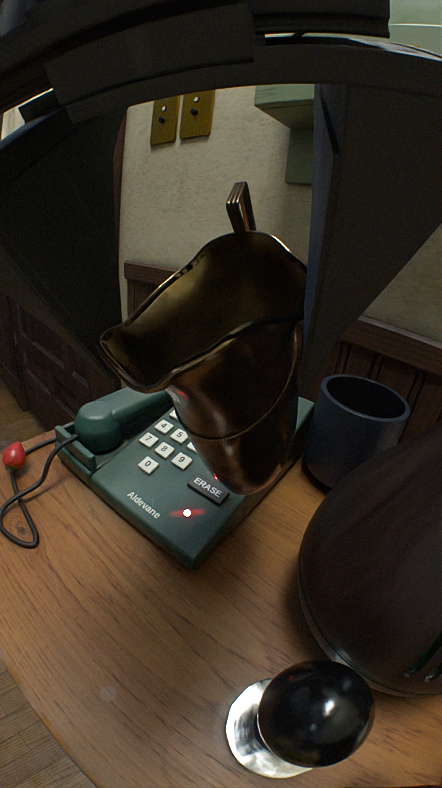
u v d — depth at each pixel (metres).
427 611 0.102
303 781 0.092
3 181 0.056
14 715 0.464
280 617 0.192
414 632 0.102
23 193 0.062
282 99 0.250
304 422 0.311
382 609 0.114
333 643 0.132
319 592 0.147
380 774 0.088
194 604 0.198
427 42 0.138
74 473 0.297
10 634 0.151
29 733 0.434
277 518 0.276
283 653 0.169
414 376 0.344
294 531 0.263
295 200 0.378
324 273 0.053
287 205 0.388
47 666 0.140
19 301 0.076
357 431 0.257
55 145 0.067
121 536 0.242
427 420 0.346
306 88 0.230
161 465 0.275
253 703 0.131
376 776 0.088
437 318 0.314
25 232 0.065
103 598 0.192
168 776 0.095
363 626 0.118
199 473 0.267
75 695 0.129
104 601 0.190
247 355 0.086
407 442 0.163
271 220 0.411
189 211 0.498
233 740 0.111
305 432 0.330
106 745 0.106
